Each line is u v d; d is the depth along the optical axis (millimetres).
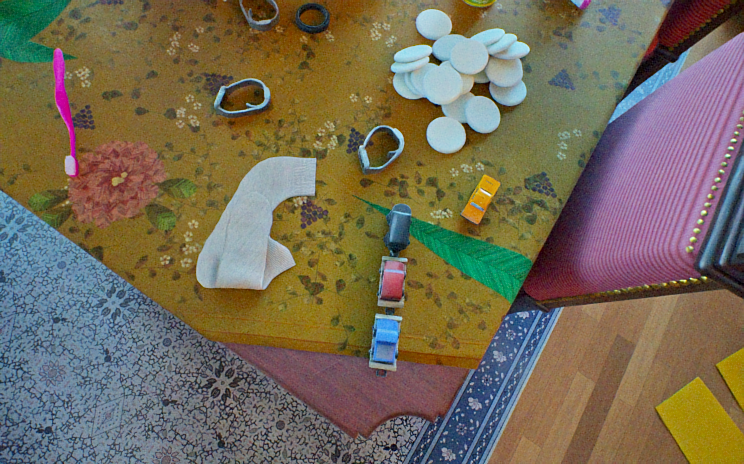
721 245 418
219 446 1159
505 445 1219
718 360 1343
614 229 553
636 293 543
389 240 514
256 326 512
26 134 566
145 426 1160
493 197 589
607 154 704
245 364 1228
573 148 621
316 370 504
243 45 635
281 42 642
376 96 625
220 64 622
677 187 494
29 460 1115
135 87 599
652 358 1329
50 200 540
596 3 715
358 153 585
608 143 740
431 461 1187
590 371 1302
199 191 559
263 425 1183
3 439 1125
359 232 559
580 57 677
